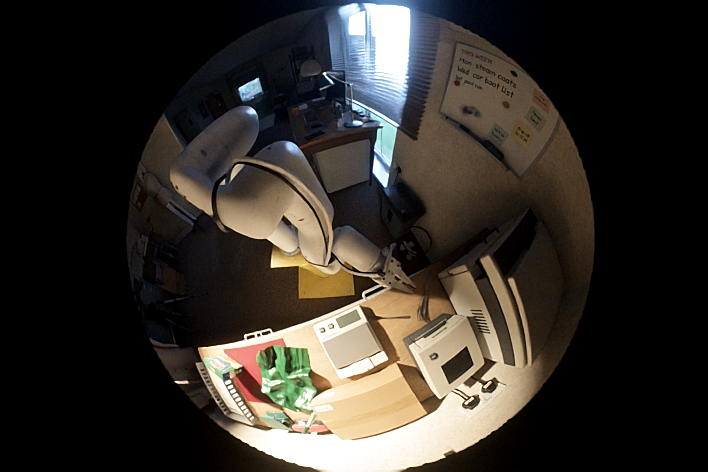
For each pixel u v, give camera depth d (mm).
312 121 984
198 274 1140
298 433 171
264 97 2802
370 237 1334
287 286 1148
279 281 1164
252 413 179
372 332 374
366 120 933
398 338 382
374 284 1159
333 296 1109
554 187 163
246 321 987
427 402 261
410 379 317
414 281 457
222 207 100
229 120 97
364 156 1254
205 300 1016
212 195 89
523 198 324
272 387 268
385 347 372
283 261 593
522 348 125
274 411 223
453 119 447
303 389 293
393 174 1242
